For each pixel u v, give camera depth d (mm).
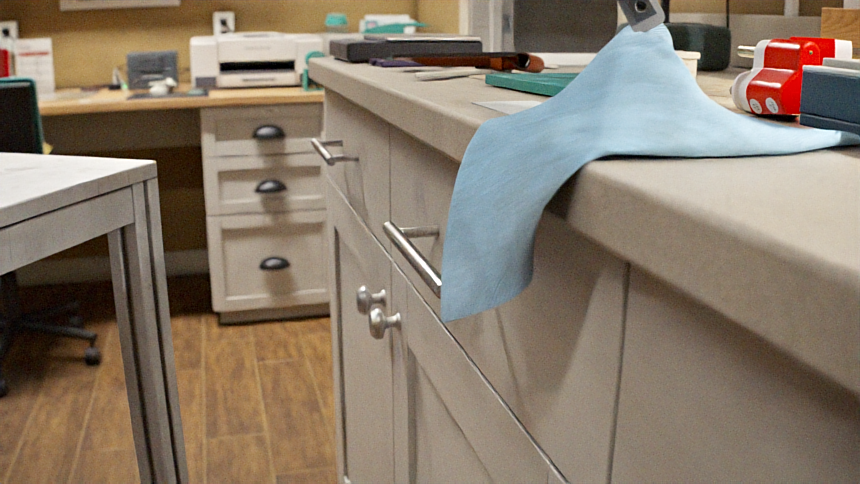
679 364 317
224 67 2770
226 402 2021
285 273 2536
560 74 731
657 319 333
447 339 660
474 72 848
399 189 797
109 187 700
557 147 365
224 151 2383
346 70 945
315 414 1969
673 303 320
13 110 1853
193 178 2979
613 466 379
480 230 391
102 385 2091
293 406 2009
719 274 247
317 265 2558
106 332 2460
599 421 392
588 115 376
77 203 665
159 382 794
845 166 339
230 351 2341
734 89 525
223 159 2388
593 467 401
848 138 385
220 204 2418
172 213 2988
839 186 295
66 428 1850
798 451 246
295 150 2442
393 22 2893
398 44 1097
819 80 428
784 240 221
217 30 2842
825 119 426
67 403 1978
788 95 483
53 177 687
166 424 809
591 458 403
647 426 345
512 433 519
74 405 1969
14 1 2643
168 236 3004
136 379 793
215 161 2383
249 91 2477
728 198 273
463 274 400
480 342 574
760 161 348
